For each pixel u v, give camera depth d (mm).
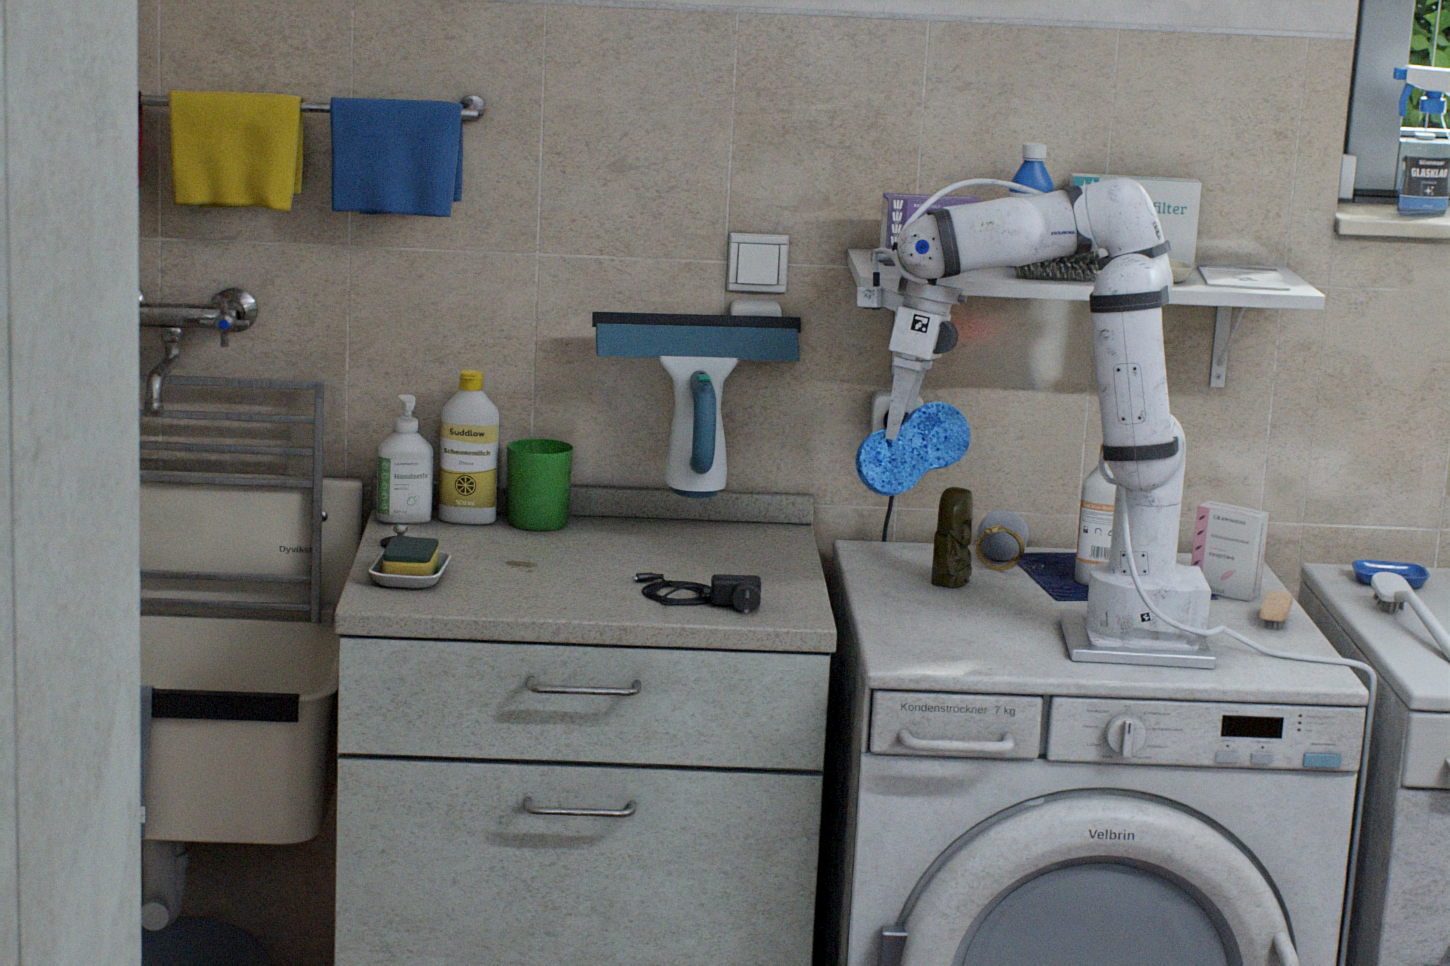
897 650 3319
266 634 3797
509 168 3692
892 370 3769
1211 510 3593
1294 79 3686
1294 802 3297
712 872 3415
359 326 3741
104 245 1721
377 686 3345
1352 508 3837
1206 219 3730
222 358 3748
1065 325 3763
